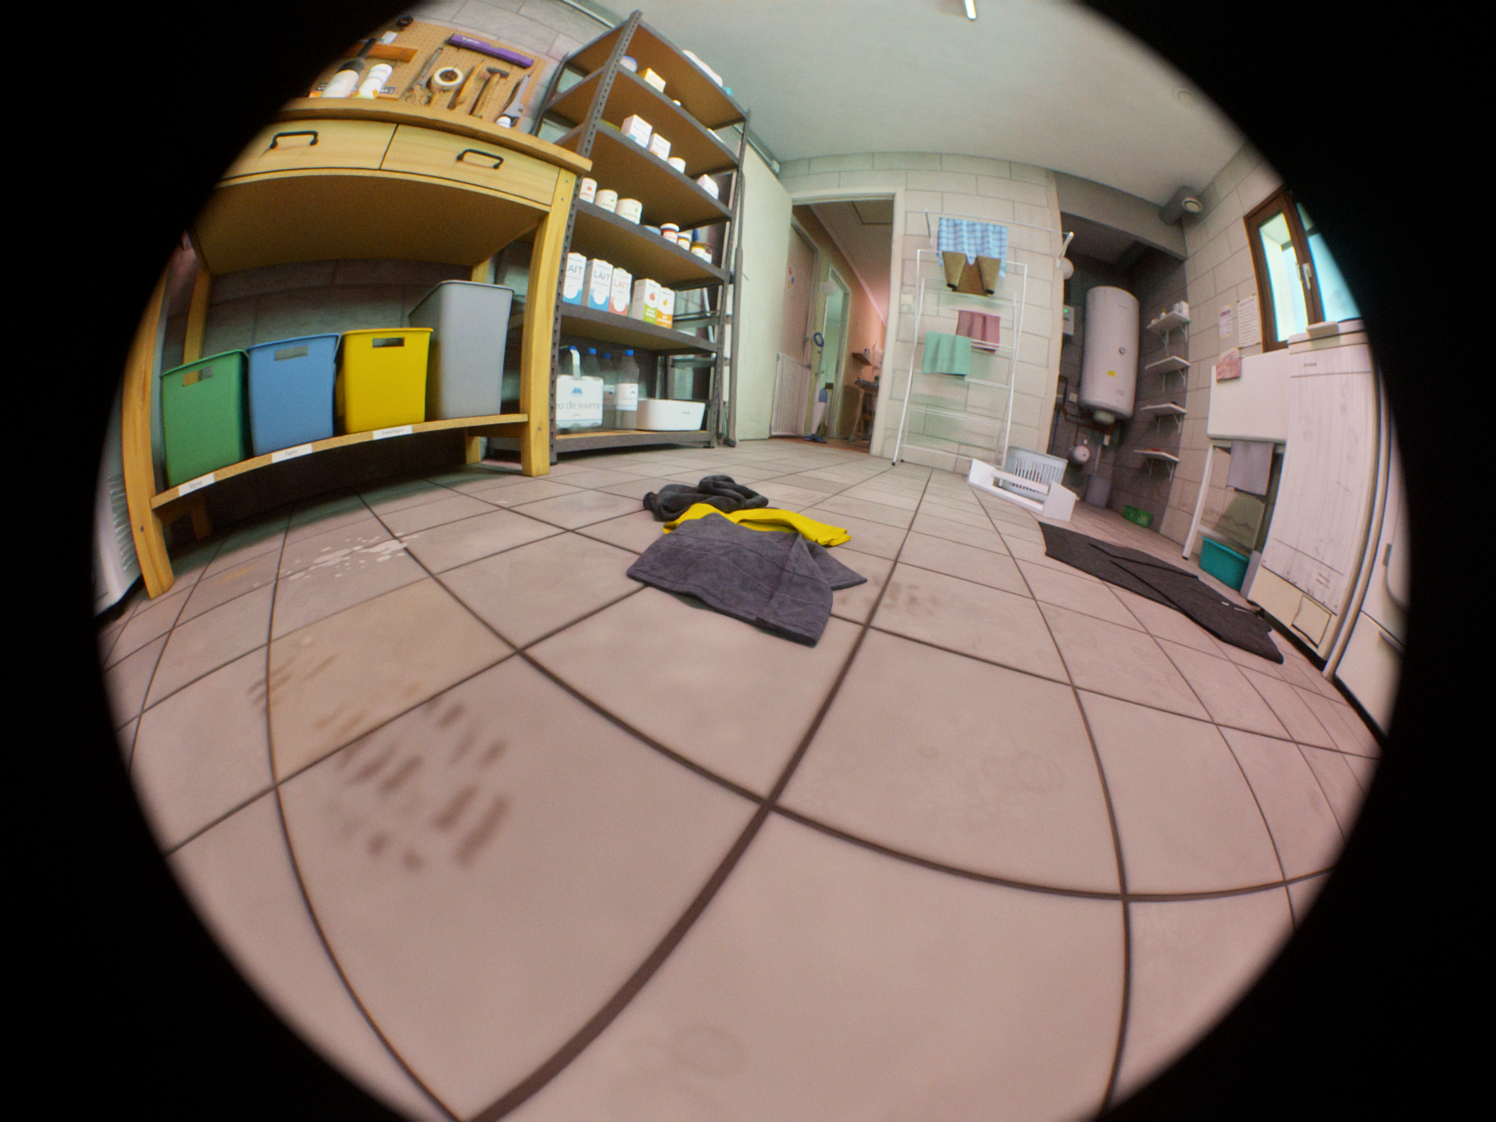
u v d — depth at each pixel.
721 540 0.377
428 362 0.608
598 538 0.464
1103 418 2.150
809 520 0.586
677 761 0.174
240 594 0.180
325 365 0.342
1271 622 0.383
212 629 0.115
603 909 0.097
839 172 1.798
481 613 0.271
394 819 0.098
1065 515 1.113
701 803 0.152
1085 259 1.886
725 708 0.215
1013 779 0.163
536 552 0.403
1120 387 1.882
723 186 1.614
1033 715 0.212
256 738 0.081
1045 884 0.099
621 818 0.138
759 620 0.296
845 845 0.135
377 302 0.585
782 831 0.142
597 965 0.075
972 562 0.519
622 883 0.110
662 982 0.074
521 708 0.188
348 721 0.133
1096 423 2.441
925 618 0.342
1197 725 0.166
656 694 0.219
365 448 0.735
